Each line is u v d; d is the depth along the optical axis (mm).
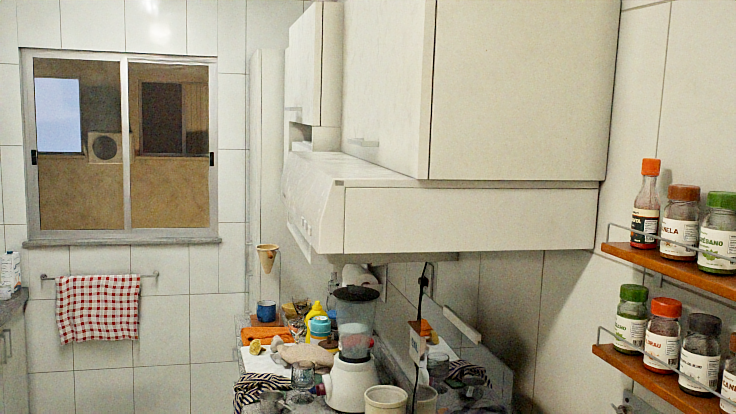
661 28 934
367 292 2056
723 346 821
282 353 2362
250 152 3396
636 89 989
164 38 3285
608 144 1060
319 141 1578
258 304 2837
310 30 1604
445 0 955
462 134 994
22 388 3286
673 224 831
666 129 923
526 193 1051
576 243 1087
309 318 2565
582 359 1137
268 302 2903
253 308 3180
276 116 2876
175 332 3529
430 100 975
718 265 764
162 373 3548
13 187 3229
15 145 3203
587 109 1037
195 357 3576
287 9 3404
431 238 1025
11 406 3107
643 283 977
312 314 2562
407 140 1038
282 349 2381
